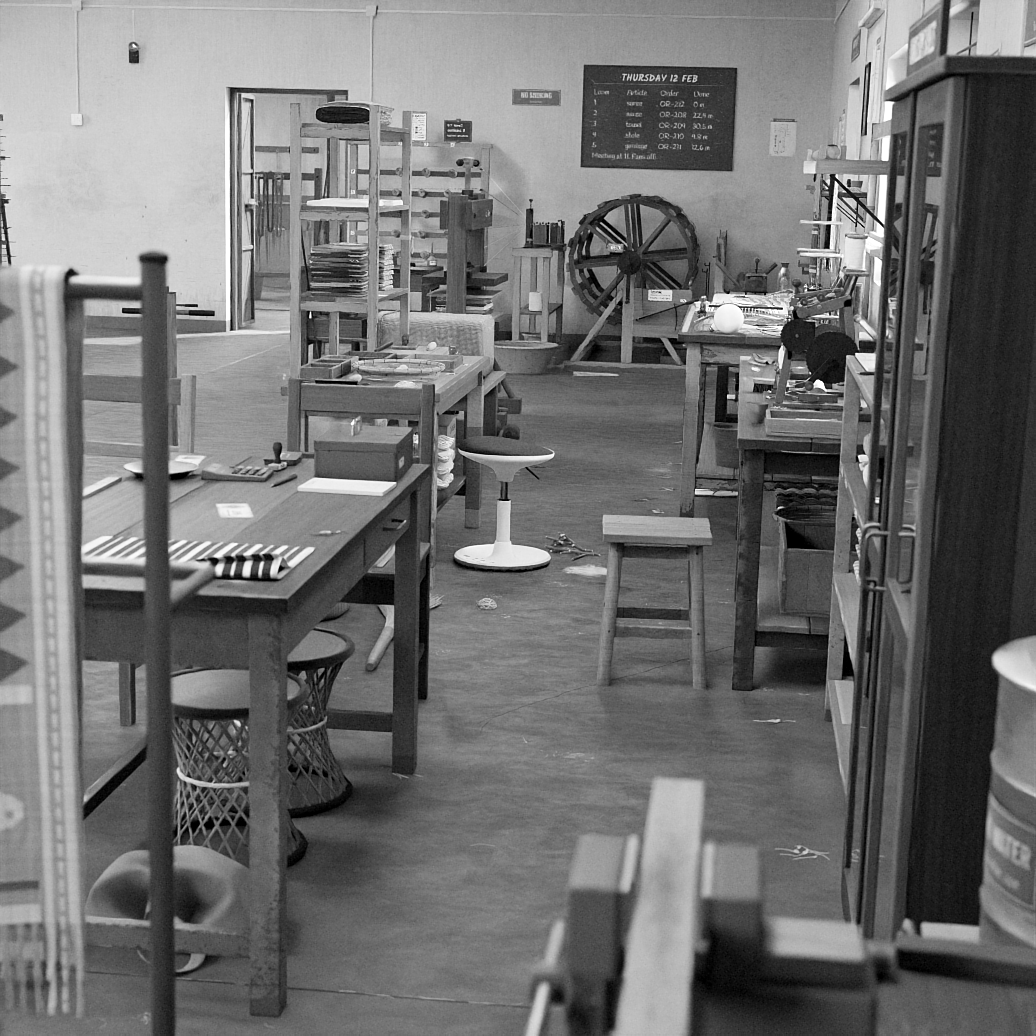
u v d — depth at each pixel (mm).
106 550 3274
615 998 1239
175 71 15094
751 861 1252
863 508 4133
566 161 14843
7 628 1804
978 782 2441
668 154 14724
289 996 3228
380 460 4059
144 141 15239
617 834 4057
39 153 15368
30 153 15378
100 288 1747
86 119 15263
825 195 9263
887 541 2855
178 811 3808
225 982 3278
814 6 14375
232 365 13010
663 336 13121
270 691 3032
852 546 5633
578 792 4322
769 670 5426
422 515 4941
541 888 3742
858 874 2980
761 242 14777
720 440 7804
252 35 14959
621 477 8744
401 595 4328
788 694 5182
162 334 1752
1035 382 2331
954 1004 1377
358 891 3701
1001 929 1837
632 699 5092
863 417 5439
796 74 14491
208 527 3524
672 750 4654
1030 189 2286
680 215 14451
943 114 2351
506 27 14697
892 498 2809
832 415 5235
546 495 8211
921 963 1432
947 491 2371
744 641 5176
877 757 2891
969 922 2480
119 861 3482
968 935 2062
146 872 3418
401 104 14918
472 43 14754
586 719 4896
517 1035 3107
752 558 5127
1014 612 2391
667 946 1151
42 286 1734
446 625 5851
